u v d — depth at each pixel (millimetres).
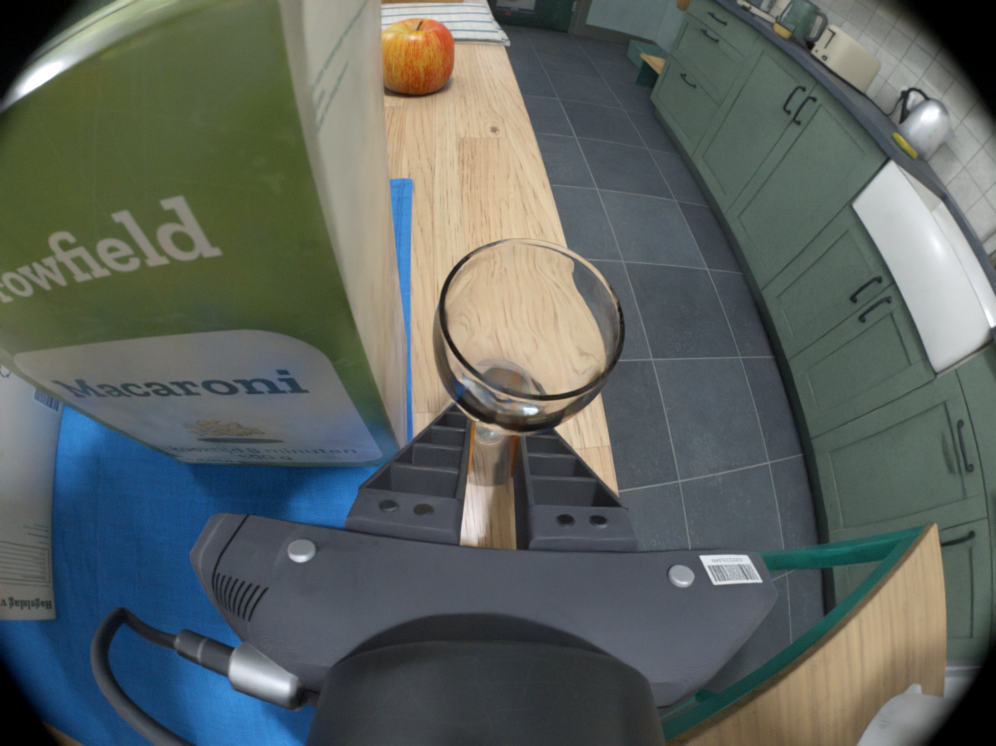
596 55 2270
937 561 245
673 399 1226
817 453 1088
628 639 58
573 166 1615
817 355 1087
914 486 684
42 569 115
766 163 1176
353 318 68
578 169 1611
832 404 1032
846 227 885
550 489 112
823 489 1047
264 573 63
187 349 69
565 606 65
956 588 459
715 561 76
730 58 1175
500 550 78
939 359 599
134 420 106
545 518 93
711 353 1318
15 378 119
